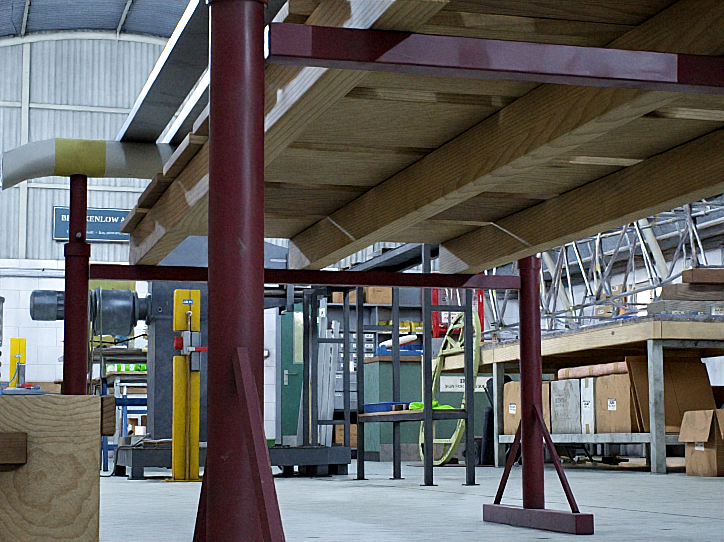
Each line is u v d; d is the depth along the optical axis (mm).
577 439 8418
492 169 1891
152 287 7603
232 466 1142
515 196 2570
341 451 7716
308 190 2472
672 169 2123
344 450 7721
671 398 7859
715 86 1318
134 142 2863
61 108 17421
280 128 1618
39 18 16968
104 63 17695
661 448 7460
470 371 5911
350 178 2361
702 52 1358
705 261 8345
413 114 1901
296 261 2986
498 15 1519
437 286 3024
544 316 9487
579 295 16927
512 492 5041
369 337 14777
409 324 15016
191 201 2168
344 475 7691
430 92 1839
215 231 1170
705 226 13140
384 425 12684
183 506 4122
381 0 1196
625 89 1515
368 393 13040
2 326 16877
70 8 16777
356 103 1837
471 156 1970
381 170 2293
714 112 1954
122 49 17777
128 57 17787
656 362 7510
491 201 2599
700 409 7877
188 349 6714
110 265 2835
